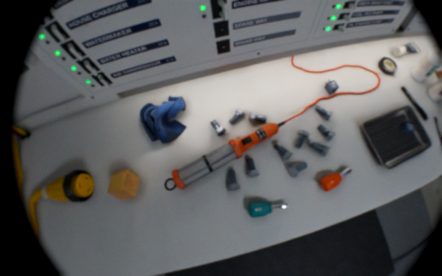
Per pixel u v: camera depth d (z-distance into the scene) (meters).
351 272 1.123
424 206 1.234
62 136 0.589
